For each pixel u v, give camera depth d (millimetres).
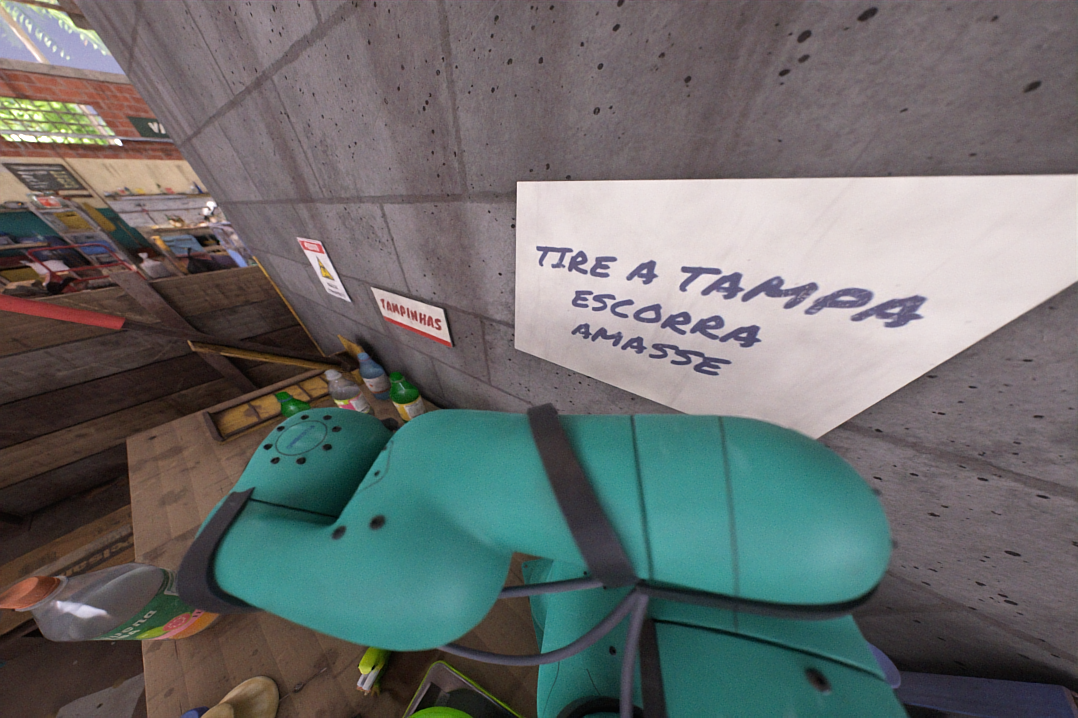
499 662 161
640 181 216
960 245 147
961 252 148
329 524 152
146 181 6822
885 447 226
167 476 666
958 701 276
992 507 207
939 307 163
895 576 286
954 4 119
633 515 91
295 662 392
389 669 383
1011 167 131
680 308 253
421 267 487
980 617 259
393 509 112
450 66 259
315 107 409
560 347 380
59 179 6045
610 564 89
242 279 1401
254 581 110
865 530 75
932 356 176
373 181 428
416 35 261
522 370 482
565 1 189
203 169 954
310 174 532
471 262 400
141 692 810
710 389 282
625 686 119
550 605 264
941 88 130
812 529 75
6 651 857
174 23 512
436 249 431
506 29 217
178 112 775
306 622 102
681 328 263
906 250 159
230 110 579
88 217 5362
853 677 95
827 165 163
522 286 356
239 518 138
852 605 93
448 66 260
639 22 174
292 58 379
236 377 1531
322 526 137
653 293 260
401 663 388
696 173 199
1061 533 193
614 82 197
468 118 278
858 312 185
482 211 335
